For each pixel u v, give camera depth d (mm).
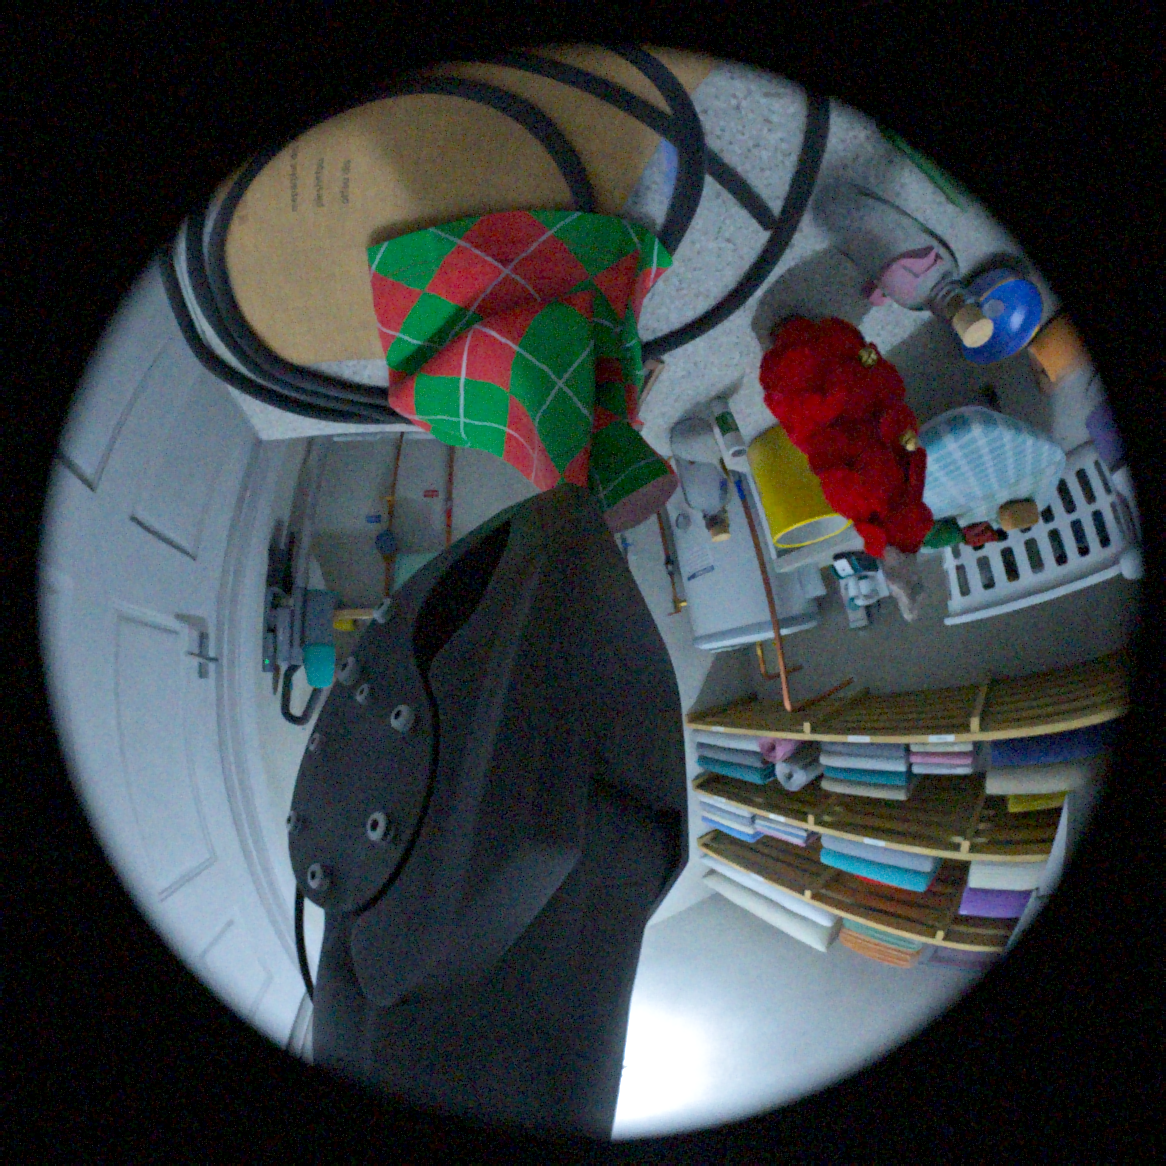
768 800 949
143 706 231
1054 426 138
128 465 191
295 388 128
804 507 232
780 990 474
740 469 326
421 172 51
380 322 109
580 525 63
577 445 127
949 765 401
